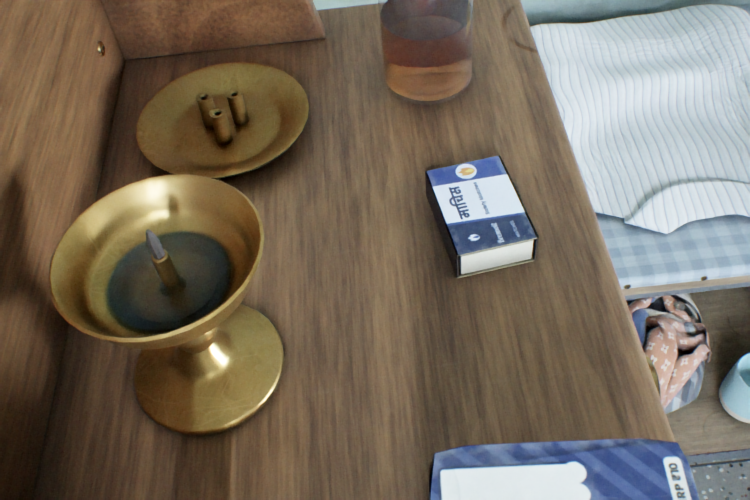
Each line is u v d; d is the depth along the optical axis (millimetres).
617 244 916
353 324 322
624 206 942
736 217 930
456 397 297
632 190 954
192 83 420
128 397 307
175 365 299
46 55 336
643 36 1074
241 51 448
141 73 441
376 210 361
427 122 398
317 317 325
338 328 321
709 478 1548
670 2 1188
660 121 1021
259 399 297
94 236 271
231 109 396
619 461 216
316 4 1139
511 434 286
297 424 294
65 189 341
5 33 300
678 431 1334
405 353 311
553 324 315
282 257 347
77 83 369
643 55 1057
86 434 298
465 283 331
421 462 281
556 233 345
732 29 1043
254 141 394
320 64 435
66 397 309
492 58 428
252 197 372
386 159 383
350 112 407
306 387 304
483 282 331
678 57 1052
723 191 938
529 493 212
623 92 1017
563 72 1026
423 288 331
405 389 301
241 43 447
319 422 294
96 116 390
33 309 298
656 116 1026
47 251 316
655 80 1018
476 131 391
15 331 282
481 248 323
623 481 212
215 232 279
